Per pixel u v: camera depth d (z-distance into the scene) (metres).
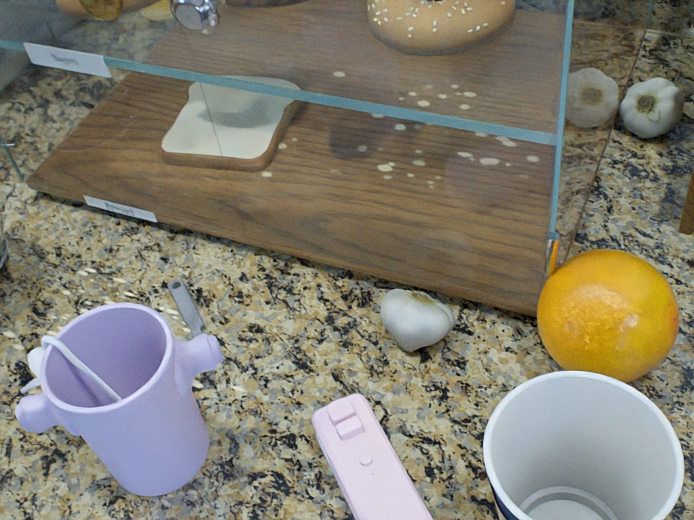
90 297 0.633
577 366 0.493
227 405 0.552
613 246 0.606
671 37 0.770
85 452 0.540
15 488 0.528
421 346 0.552
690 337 0.545
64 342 0.474
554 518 0.465
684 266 0.585
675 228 0.610
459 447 0.510
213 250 0.652
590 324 0.477
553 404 0.422
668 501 0.359
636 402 0.399
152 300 0.623
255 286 0.621
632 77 0.737
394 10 0.526
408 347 0.555
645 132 0.664
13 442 0.552
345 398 0.503
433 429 0.521
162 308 0.616
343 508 0.492
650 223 0.617
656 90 0.661
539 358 0.548
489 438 0.389
